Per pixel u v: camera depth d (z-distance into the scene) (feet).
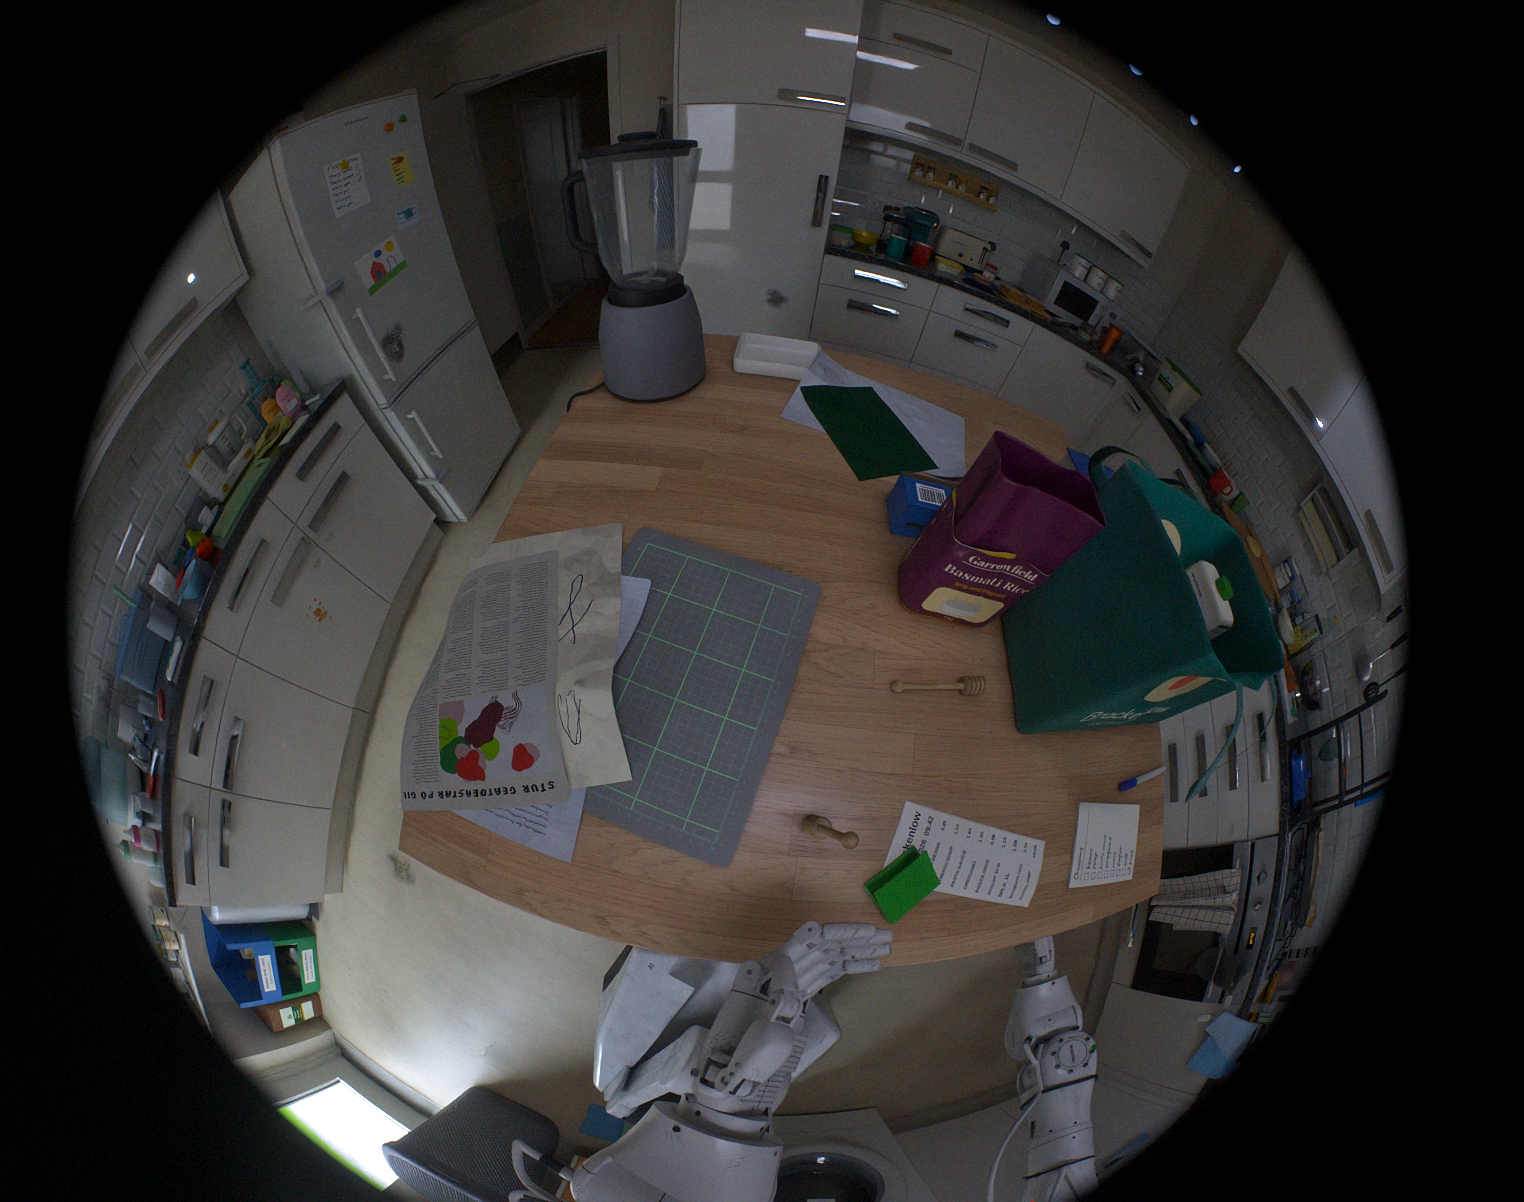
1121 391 3.815
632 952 2.248
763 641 1.290
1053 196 2.153
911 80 1.355
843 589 1.399
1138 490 0.689
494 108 2.187
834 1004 2.792
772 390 1.897
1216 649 0.869
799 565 1.432
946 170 2.903
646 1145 0.243
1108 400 4.168
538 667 1.201
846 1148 1.283
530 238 5.845
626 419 1.749
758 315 4.788
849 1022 2.676
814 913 0.944
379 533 3.505
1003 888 0.945
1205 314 2.076
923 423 1.871
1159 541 0.630
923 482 1.402
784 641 1.293
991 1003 2.609
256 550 1.747
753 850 1.024
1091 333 3.476
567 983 2.750
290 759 2.220
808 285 4.228
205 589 1.201
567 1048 2.339
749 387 1.899
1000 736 1.185
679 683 1.217
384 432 3.216
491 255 4.739
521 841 0.979
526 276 6.438
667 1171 0.185
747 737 1.157
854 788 1.110
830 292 4.265
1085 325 3.454
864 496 1.599
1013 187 2.700
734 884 0.979
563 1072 2.150
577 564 1.386
